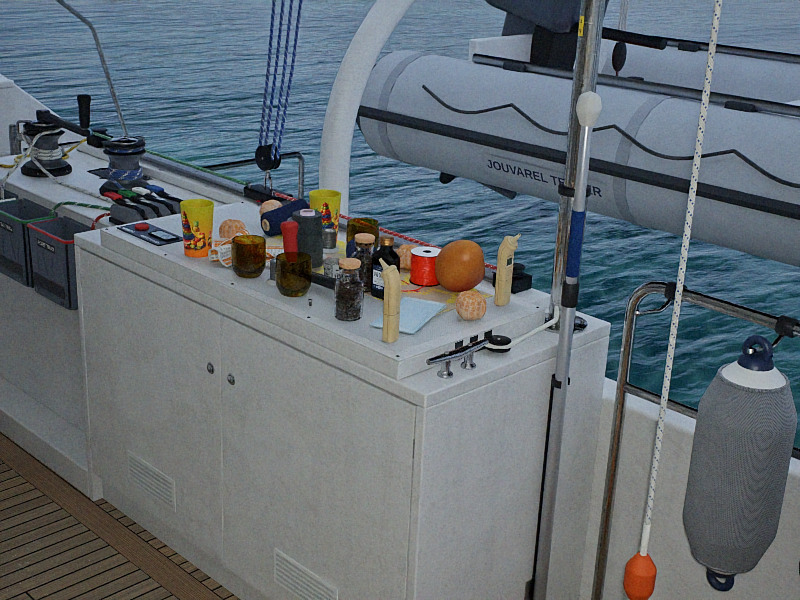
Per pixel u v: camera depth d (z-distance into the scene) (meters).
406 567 2.285
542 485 2.507
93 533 3.092
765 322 2.203
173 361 2.761
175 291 2.686
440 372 2.212
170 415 2.828
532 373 2.363
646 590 1.897
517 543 2.508
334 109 3.258
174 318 2.714
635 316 2.434
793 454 2.224
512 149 3.645
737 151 3.110
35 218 3.222
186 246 2.697
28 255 3.238
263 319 2.461
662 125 3.314
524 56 4.346
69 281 3.077
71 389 3.461
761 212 3.084
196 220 2.661
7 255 3.317
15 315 3.633
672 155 3.257
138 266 2.782
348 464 2.348
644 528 1.880
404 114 3.982
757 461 2.099
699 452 2.168
